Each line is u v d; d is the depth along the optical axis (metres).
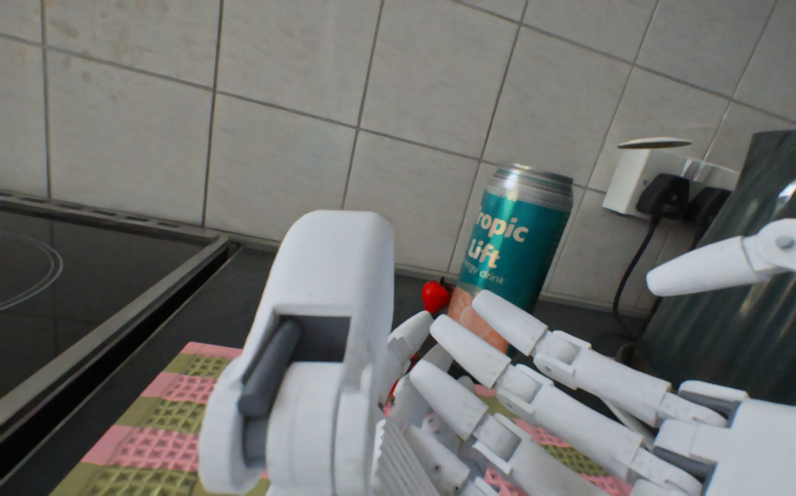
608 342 0.419
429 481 0.081
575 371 0.124
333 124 0.402
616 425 0.107
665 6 0.414
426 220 0.454
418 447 0.114
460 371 0.286
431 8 0.381
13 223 0.306
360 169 0.422
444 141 0.426
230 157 0.398
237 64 0.371
